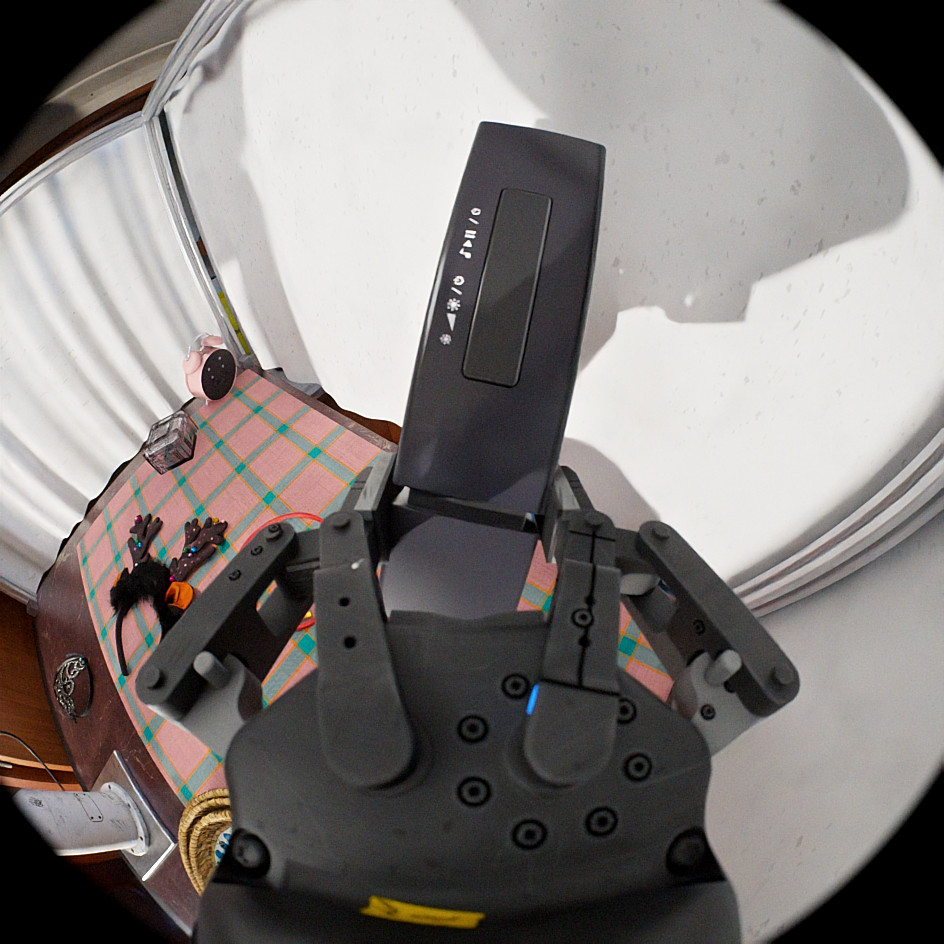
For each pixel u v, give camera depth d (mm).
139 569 332
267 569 67
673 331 175
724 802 125
